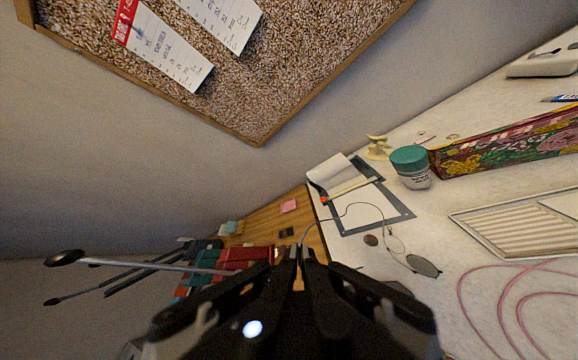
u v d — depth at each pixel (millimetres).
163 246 1329
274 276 74
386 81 351
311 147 508
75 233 819
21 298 949
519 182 234
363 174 461
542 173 223
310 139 475
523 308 175
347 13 239
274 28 241
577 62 244
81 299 1084
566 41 263
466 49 318
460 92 397
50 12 197
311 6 227
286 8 225
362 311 70
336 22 246
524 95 295
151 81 277
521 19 287
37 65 243
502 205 230
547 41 323
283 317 53
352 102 385
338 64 299
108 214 694
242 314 55
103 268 1245
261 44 255
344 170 455
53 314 981
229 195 710
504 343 171
